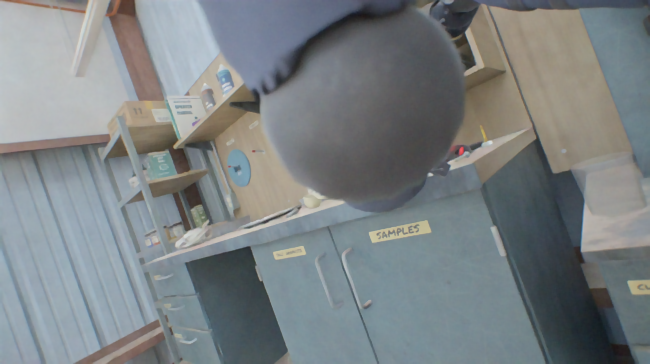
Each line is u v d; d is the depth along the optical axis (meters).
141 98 2.913
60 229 2.284
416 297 0.645
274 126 0.130
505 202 0.580
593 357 0.741
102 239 2.430
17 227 2.115
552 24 0.875
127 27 2.802
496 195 0.553
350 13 0.114
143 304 2.525
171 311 1.646
